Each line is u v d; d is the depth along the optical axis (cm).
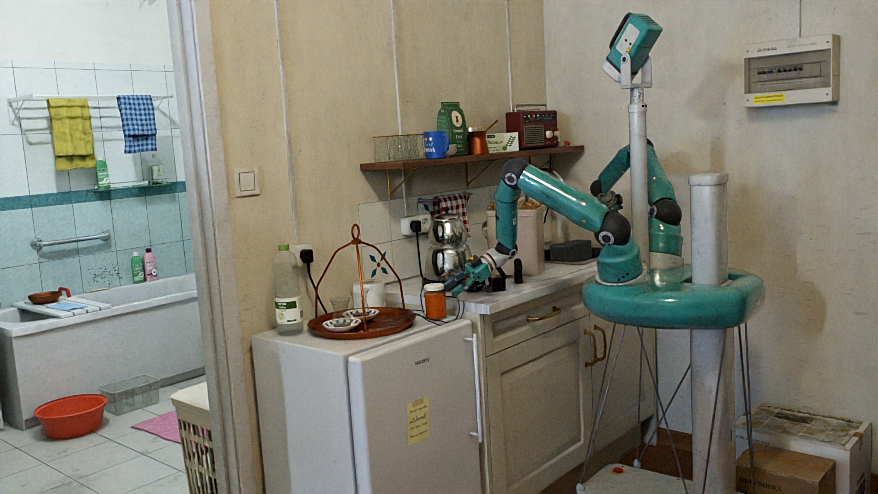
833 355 293.4
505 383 256.3
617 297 223.5
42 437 402.5
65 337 426.9
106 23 507.6
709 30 306.7
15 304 466.0
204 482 266.9
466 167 316.5
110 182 514.1
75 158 480.6
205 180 228.1
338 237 267.0
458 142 298.9
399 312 250.4
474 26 318.1
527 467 267.9
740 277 231.7
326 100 260.3
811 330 297.4
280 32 243.5
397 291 270.5
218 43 228.3
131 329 455.5
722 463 232.4
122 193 520.7
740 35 299.2
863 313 284.5
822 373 297.0
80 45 495.6
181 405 266.8
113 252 517.7
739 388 319.4
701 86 312.0
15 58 466.9
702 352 229.3
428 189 301.1
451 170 311.0
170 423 409.6
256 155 240.0
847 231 284.1
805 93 277.4
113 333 447.4
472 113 319.6
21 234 473.7
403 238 291.3
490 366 248.8
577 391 291.9
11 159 467.6
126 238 524.1
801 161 291.1
